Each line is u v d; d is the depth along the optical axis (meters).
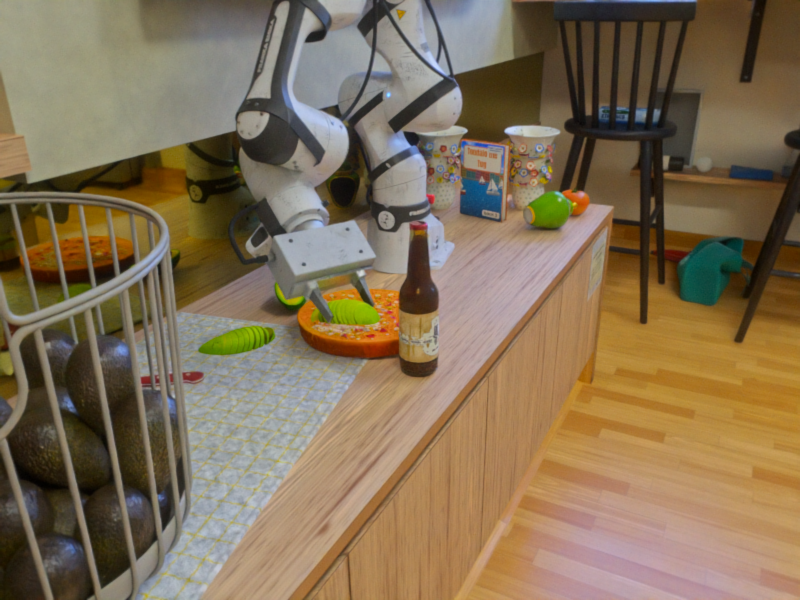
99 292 0.500
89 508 0.616
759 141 2.682
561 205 1.613
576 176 3.068
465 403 1.054
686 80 2.721
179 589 0.668
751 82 2.620
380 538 0.846
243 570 0.694
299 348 1.119
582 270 1.641
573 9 2.126
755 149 2.699
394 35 1.228
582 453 1.734
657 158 2.483
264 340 1.135
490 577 1.372
